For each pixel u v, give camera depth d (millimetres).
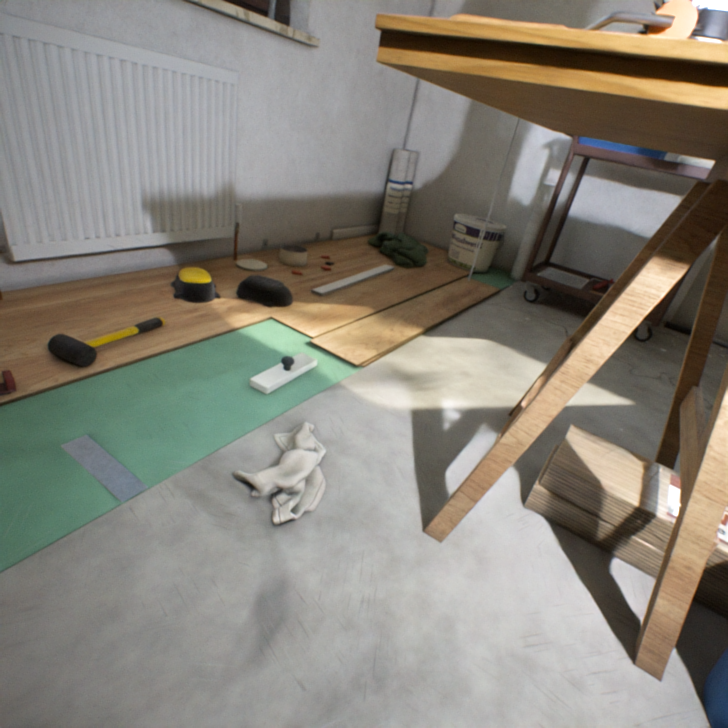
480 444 1121
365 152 2520
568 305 2330
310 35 1827
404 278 2195
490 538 860
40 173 1230
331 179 2379
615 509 846
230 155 1700
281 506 827
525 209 2541
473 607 727
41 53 1123
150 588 660
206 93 1516
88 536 714
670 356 1933
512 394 1379
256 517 805
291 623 652
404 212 2869
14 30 1064
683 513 577
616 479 880
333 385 1238
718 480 539
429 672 627
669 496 863
